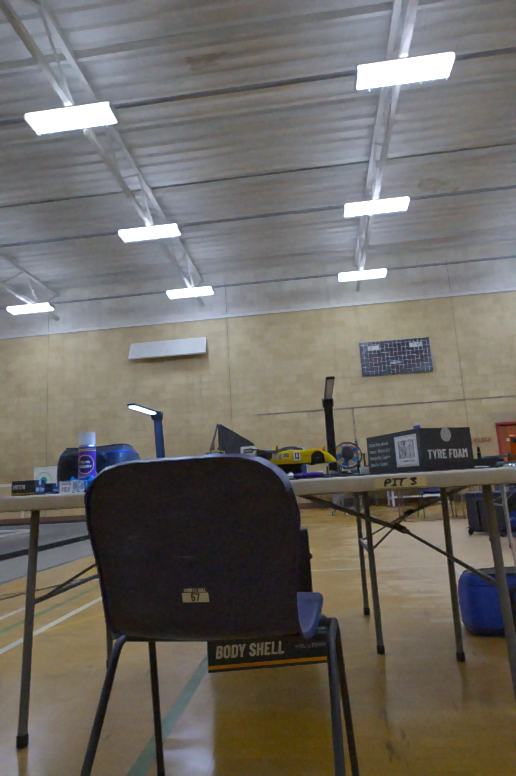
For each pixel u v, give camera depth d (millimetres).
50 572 5142
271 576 938
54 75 7082
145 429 15782
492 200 12971
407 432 1652
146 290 16578
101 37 7753
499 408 14638
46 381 16449
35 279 15509
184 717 1690
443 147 10756
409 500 14481
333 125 9895
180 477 944
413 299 15448
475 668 1965
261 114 9474
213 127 9559
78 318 16695
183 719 1675
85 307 16733
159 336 16252
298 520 923
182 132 9644
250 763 1386
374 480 1524
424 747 1415
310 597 1215
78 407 16166
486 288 15273
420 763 1338
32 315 16913
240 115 9483
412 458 1627
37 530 1709
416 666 2022
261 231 13863
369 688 1836
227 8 7348
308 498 1901
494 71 8859
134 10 7296
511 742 1415
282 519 936
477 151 10850
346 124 9888
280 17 7544
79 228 13156
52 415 16227
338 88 8969
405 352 15122
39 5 6873
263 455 1821
